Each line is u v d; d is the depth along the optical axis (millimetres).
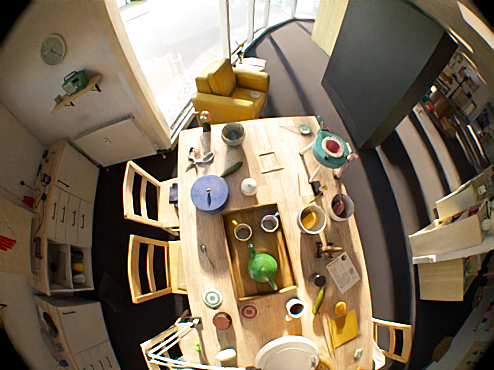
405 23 655
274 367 272
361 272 808
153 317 1242
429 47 576
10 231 384
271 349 299
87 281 1193
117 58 747
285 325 706
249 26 2634
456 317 900
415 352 878
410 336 516
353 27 1319
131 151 1608
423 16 422
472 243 634
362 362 557
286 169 1039
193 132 1131
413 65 844
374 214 1707
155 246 1529
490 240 409
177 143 1987
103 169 1837
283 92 2386
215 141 1103
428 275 1214
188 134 1124
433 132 2413
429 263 1239
